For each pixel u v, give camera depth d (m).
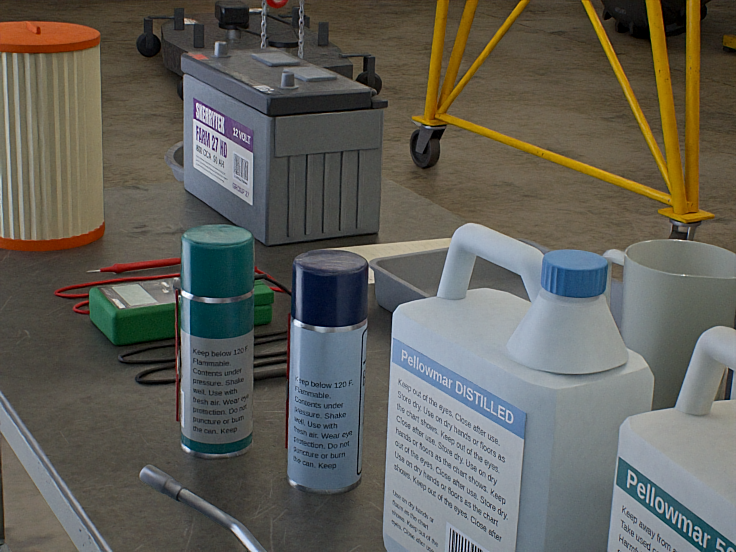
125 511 1.205
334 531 1.186
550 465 0.965
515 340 0.993
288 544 1.164
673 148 4.364
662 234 4.893
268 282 1.757
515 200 5.222
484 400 0.998
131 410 1.394
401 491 1.104
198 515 1.203
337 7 9.357
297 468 1.248
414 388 1.068
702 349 0.888
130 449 1.315
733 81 7.485
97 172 1.868
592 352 0.967
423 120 5.476
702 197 5.351
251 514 1.208
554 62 7.808
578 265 0.967
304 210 1.893
